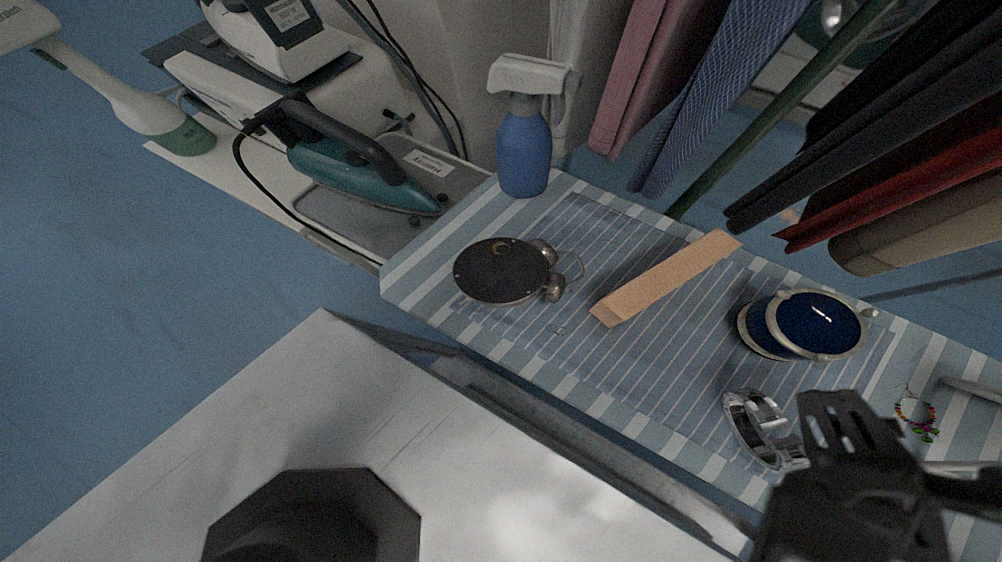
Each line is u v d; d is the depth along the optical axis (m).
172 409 1.226
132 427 1.204
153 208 1.543
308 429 0.364
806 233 0.581
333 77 0.521
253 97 0.498
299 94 0.447
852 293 1.396
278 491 0.335
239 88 0.504
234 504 0.338
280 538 0.268
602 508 0.337
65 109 1.766
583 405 0.401
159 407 1.229
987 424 0.394
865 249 0.528
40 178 1.603
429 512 0.336
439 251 0.476
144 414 1.220
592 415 0.400
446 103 0.711
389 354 0.393
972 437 0.389
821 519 0.148
